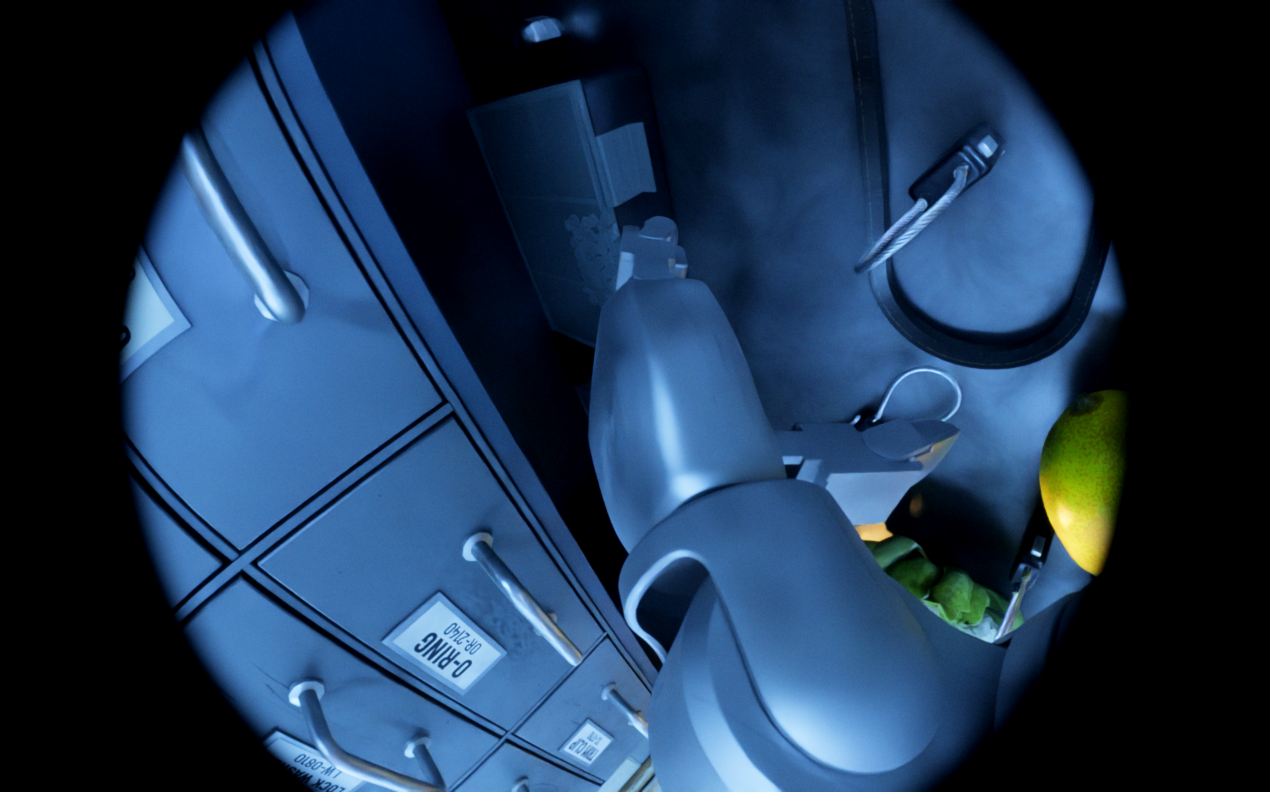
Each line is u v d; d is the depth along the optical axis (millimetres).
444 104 376
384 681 184
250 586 135
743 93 220
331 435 143
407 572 178
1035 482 222
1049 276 166
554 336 539
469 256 438
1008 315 189
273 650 145
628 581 98
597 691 316
